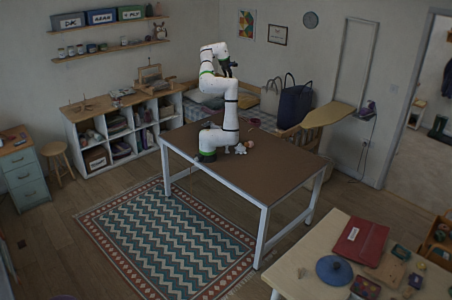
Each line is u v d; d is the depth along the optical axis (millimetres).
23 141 2604
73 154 3393
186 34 3997
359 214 2942
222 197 3164
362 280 1299
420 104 4548
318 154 3794
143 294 2128
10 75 2669
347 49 3006
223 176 2236
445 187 3327
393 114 2882
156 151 3925
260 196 2046
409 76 2621
